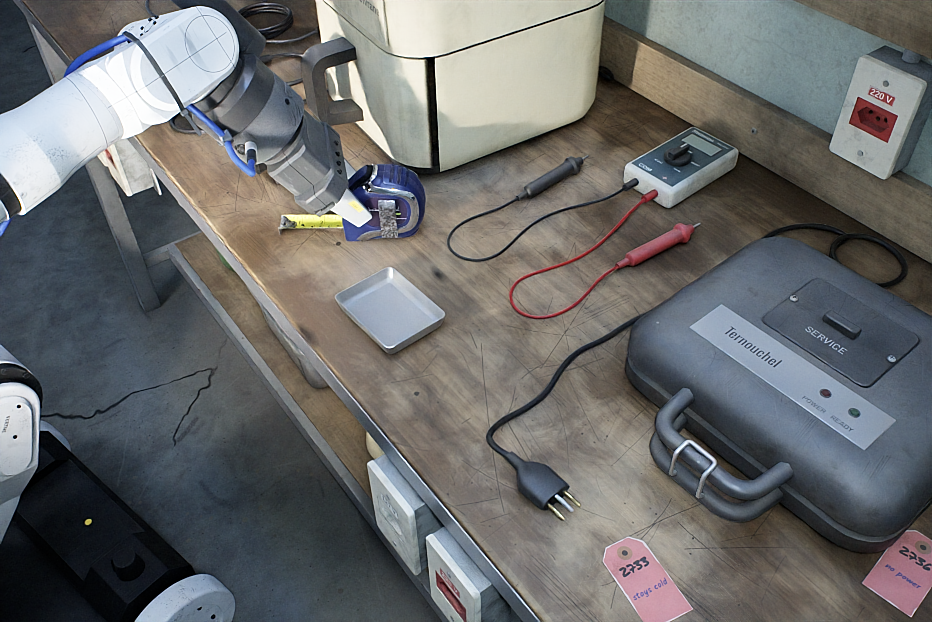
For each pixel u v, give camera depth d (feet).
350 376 2.739
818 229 3.227
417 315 2.913
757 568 2.245
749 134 3.501
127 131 2.421
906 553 2.267
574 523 2.348
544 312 2.933
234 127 2.655
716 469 2.174
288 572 5.393
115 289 7.283
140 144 3.736
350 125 3.783
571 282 3.038
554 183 3.421
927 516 2.347
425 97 3.185
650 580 2.223
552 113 3.577
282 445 6.095
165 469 5.962
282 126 2.718
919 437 2.144
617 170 3.515
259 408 6.338
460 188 3.442
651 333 2.458
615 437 2.553
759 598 2.185
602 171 3.511
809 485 2.153
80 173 8.496
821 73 3.171
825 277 2.567
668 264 3.099
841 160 3.195
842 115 3.014
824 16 3.060
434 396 2.675
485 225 3.273
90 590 4.658
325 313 2.944
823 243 3.170
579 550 2.289
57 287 7.311
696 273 3.062
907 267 3.043
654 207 3.337
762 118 3.411
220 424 6.237
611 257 3.131
